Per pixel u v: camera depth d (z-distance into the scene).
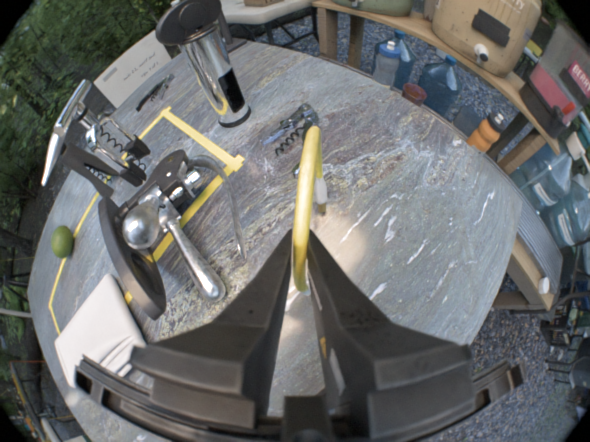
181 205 0.270
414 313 0.205
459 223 0.226
